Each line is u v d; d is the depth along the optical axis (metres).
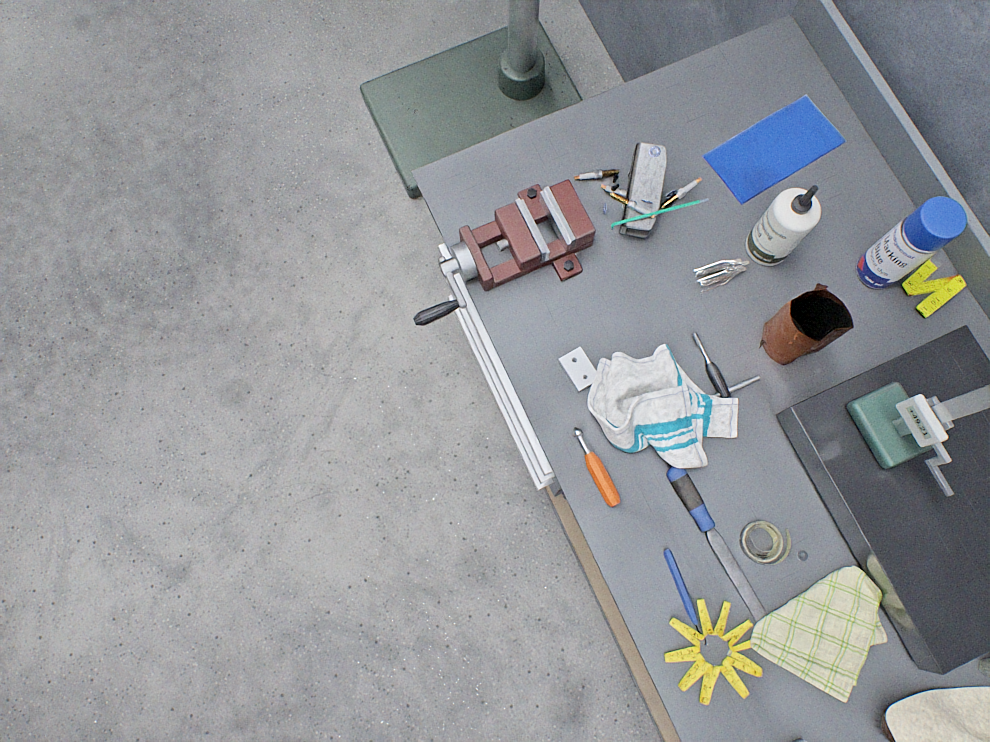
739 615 1.130
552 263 1.262
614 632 1.769
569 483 1.179
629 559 1.151
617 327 1.242
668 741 1.712
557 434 1.198
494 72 2.288
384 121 2.248
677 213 1.291
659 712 1.727
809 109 1.336
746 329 1.240
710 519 1.145
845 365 1.225
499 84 2.257
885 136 1.289
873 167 1.311
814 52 1.368
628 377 1.179
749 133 1.324
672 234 1.282
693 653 1.106
